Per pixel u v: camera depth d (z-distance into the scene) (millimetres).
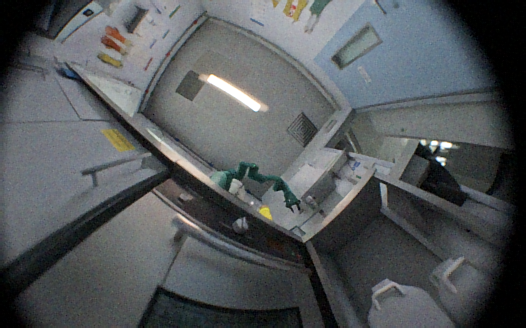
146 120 1395
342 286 274
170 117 1627
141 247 96
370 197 329
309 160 1547
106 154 120
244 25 716
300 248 446
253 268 205
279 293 171
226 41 998
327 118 1606
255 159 2004
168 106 1525
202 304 88
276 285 189
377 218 384
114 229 77
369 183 299
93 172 67
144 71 806
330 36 386
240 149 1932
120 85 459
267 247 294
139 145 230
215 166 2060
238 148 1925
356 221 390
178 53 1014
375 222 386
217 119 1702
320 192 878
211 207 284
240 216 354
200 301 91
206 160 1843
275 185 899
